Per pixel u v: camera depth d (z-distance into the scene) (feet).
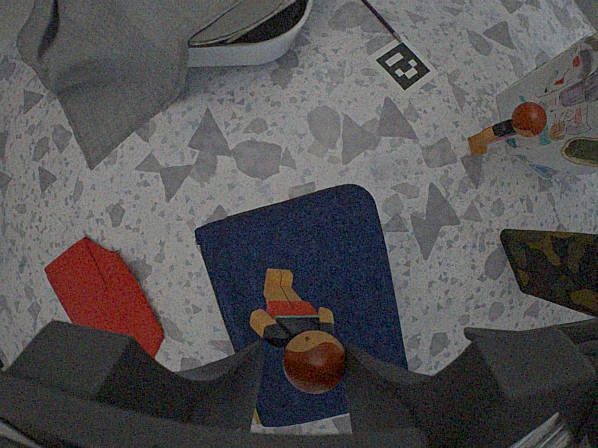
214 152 0.840
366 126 0.837
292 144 0.839
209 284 0.849
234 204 0.843
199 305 0.851
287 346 0.390
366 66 0.832
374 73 0.833
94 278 0.822
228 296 0.806
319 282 0.798
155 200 0.844
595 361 0.172
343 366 0.360
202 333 0.853
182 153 0.840
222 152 0.840
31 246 0.848
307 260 0.797
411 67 0.831
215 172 0.841
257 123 0.838
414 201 0.842
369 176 0.841
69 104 0.831
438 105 0.835
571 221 0.842
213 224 0.809
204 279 0.849
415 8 0.825
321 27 0.829
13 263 0.850
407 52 0.829
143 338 0.830
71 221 0.846
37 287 0.852
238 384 0.283
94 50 0.600
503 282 0.848
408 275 0.848
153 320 0.815
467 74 0.831
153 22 0.549
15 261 0.850
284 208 0.807
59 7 0.541
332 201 0.804
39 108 0.835
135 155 0.840
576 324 0.273
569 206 0.841
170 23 0.560
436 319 0.851
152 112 0.833
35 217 0.846
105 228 0.846
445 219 0.843
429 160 0.839
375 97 0.835
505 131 0.621
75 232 0.847
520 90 0.697
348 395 0.369
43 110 0.835
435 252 0.846
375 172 0.841
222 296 0.807
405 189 0.842
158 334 0.820
